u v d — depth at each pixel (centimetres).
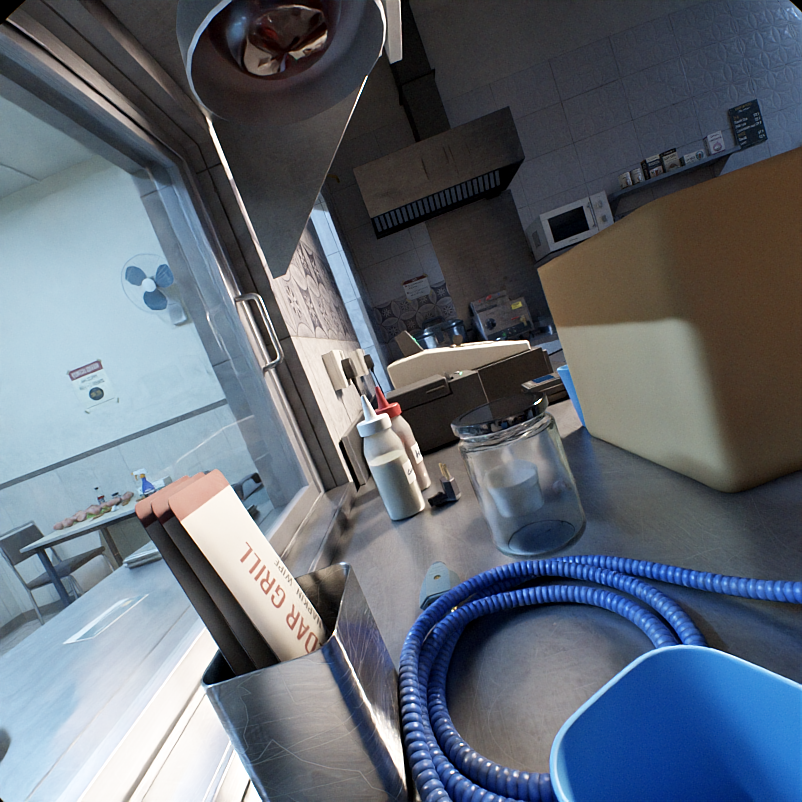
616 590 30.3
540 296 332.6
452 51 307.5
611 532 37.4
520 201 322.8
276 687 18.3
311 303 103.0
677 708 12.8
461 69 309.3
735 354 34.4
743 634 23.4
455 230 326.0
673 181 318.8
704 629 24.6
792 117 310.4
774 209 32.8
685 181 318.7
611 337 46.2
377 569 46.5
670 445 42.4
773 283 33.7
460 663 29.0
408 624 35.2
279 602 20.9
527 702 24.2
